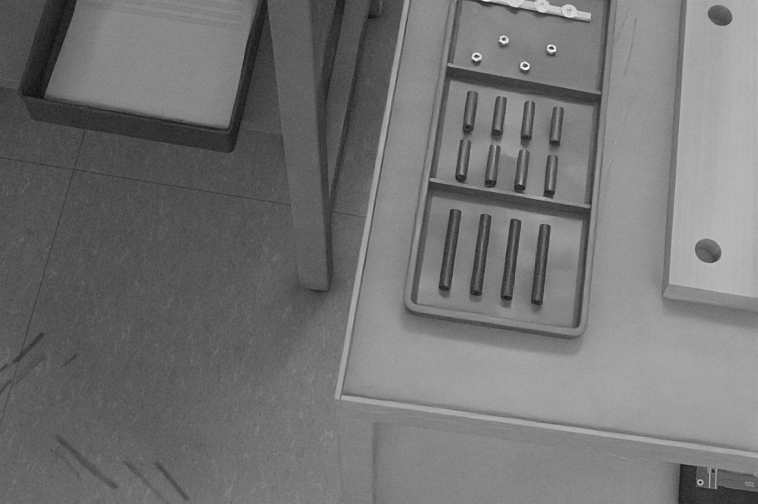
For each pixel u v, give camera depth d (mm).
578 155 855
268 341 1601
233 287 1618
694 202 838
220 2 1512
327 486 1546
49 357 1534
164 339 1573
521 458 1084
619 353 808
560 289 813
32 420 1501
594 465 1096
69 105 1371
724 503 1096
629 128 876
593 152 856
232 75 1478
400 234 807
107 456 1504
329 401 1588
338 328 1628
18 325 1541
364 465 864
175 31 1484
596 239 836
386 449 1062
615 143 868
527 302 805
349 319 765
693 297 826
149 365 1556
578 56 886
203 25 1496
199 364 1570
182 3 1501
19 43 1442
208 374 1568
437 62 863
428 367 777
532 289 809
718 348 825
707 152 855
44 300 1559
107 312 1571
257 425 1557
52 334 1545
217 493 1515
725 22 918
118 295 1582
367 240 788
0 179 1607
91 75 1440
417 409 752
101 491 1487
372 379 766
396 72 839
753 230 839
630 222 847
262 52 1505
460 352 785
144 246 1614
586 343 806
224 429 1546
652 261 839
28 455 1485
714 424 803
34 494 1470
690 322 828
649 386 804
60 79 1429
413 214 815
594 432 771
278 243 1655
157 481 1505
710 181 847
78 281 1578
